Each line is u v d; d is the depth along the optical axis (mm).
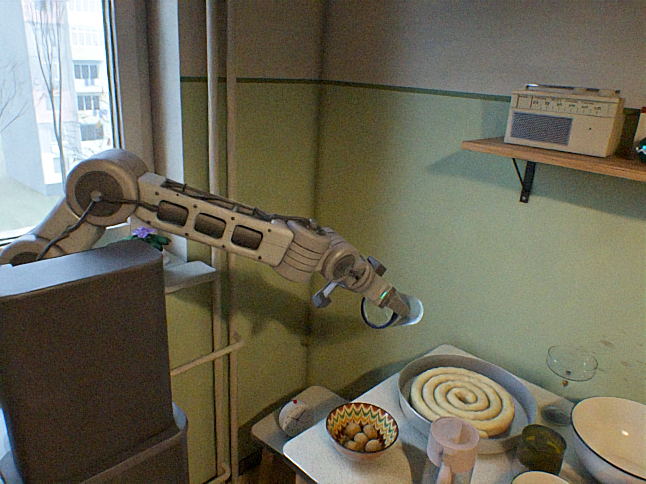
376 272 922
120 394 618
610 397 1056
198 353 1580
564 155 979
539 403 1199
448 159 1343
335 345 1843
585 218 1120
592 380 1182
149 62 1371
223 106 1389
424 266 1475
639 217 1040
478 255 1338
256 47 1410
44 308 521
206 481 1773
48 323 529
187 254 1444
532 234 1217
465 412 1097
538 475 911
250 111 1458
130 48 1301
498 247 1290
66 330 545
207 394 1658
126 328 598
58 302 530
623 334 1111
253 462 1913
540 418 1146
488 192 1279
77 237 701
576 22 1049
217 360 1572
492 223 1289
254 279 1662
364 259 874
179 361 1534
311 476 952
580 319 1174
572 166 939
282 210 1663
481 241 1322
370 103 1495
